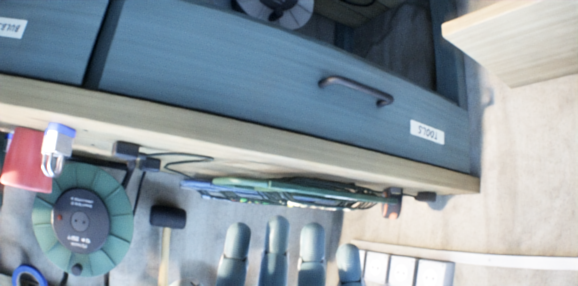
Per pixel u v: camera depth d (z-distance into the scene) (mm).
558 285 469
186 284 140
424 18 945
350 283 156
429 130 633
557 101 543
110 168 863
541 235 540
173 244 932
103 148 560
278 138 459
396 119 587
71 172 624
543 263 506
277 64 478
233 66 444
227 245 183
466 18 474
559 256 487
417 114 620
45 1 315
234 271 171
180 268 932
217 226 1005
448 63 785
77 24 340
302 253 181
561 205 509
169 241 881
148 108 377
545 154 564
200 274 960
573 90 504
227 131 424
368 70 566
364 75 560
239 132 432
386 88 583
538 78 570
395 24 1065
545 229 534
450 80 775
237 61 448
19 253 685
